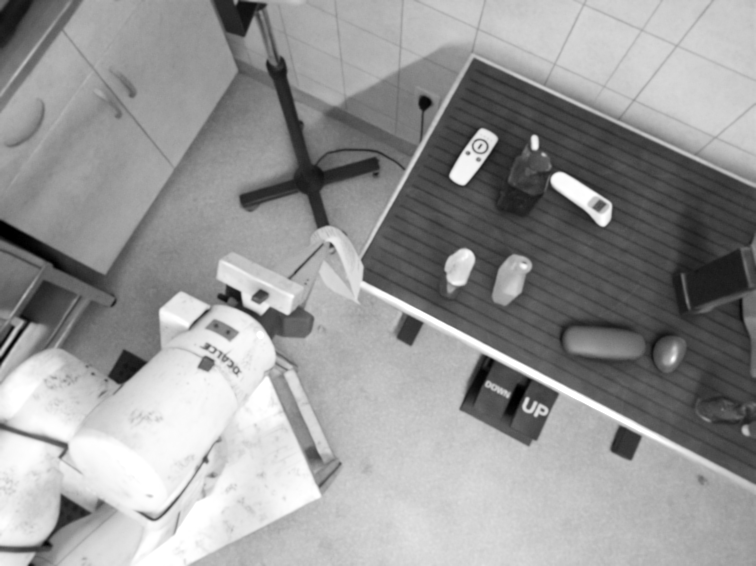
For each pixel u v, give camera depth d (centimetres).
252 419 122.7
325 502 191.1
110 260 196.1
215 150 218.5
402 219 122.9
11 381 57.5
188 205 213.7
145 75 167.2
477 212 123.3
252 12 111.9
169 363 54.1
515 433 194.6
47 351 60.8
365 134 219.9
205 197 214.4
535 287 119.8
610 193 124.2
